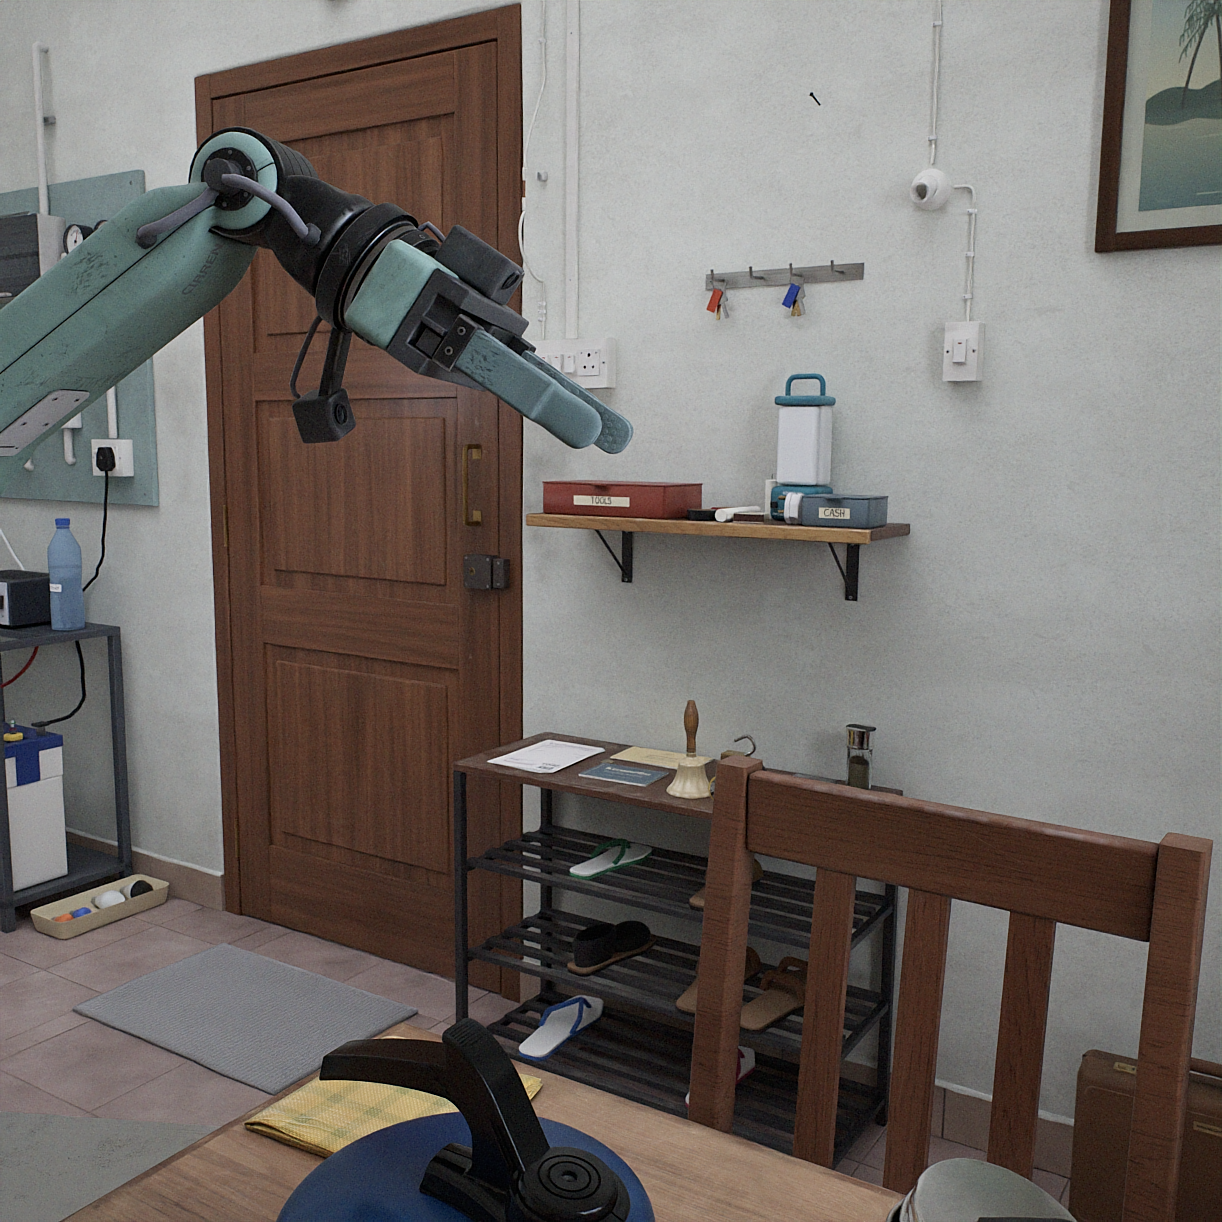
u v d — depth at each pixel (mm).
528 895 2577
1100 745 1916
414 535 2640
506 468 2478
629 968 2249
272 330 2799
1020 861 958
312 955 2863
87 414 3159
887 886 2107
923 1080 1009
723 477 2216
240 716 3009
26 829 3035
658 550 2308
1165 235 1764
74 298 627
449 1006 2611
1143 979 1922
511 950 2320
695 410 2231
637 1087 2292
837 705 2148
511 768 2203
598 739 2432
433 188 2503
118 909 3046
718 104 2137
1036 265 1884
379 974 2764
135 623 3185
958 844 987
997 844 968
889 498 2053
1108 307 1836
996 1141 974
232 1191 747
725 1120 1123
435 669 2661
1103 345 1846
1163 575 1839
